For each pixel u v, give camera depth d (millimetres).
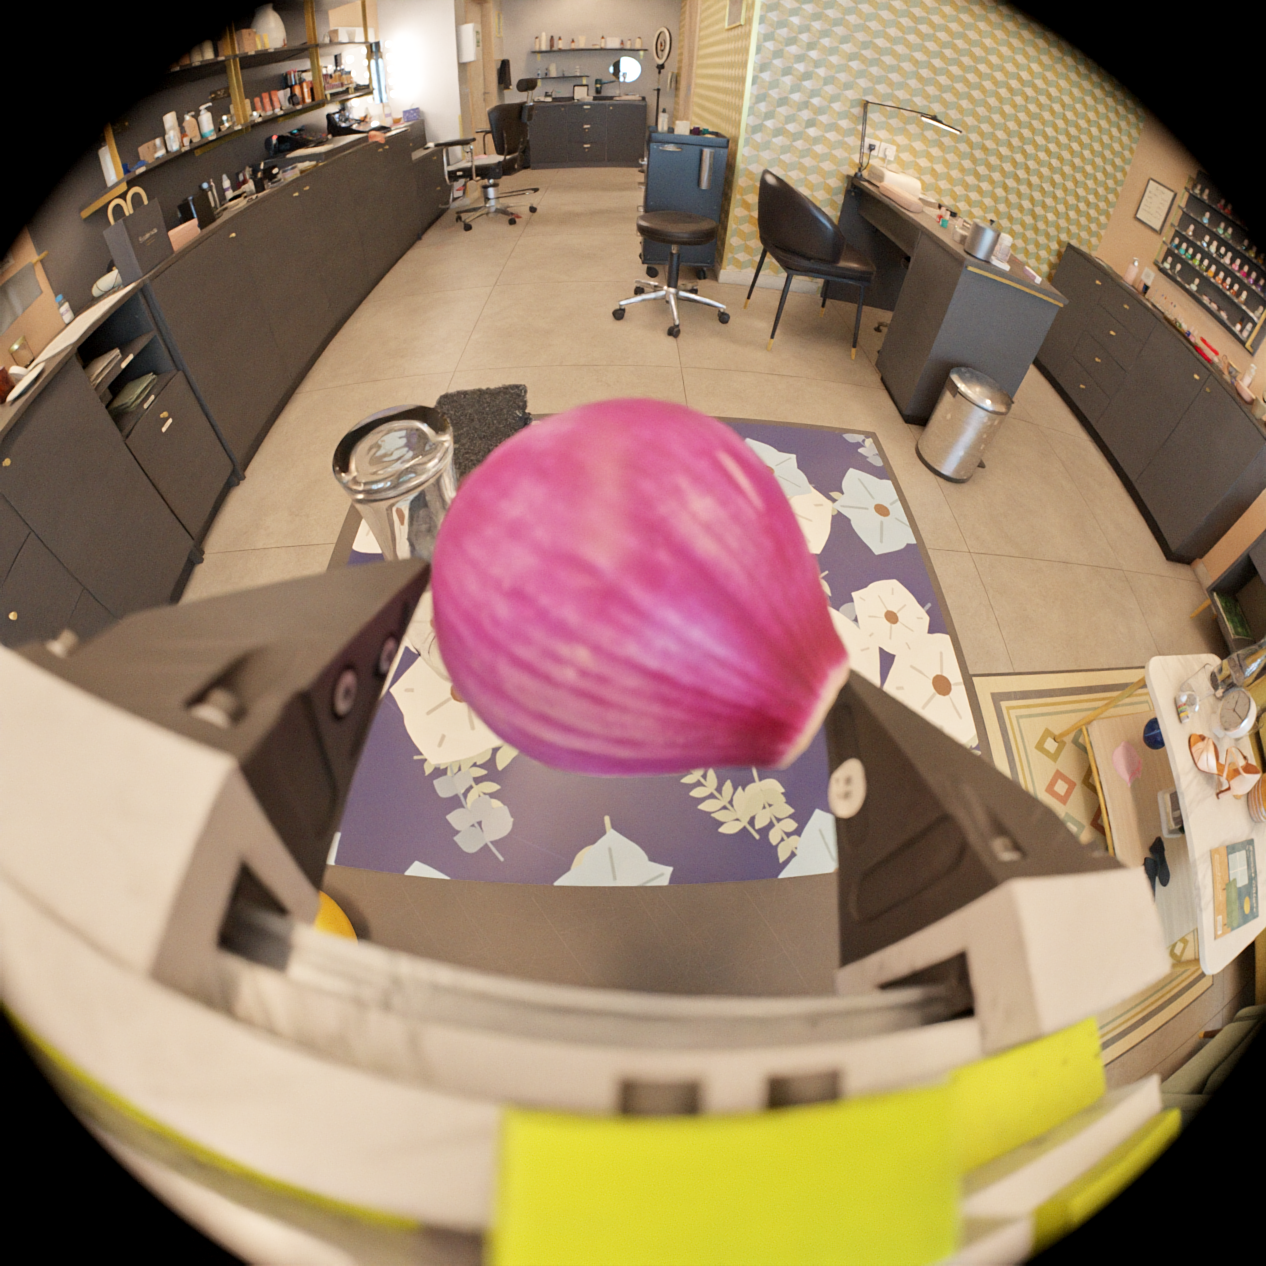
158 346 1020
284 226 1413
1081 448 1988
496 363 1941
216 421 1359
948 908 58
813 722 83
